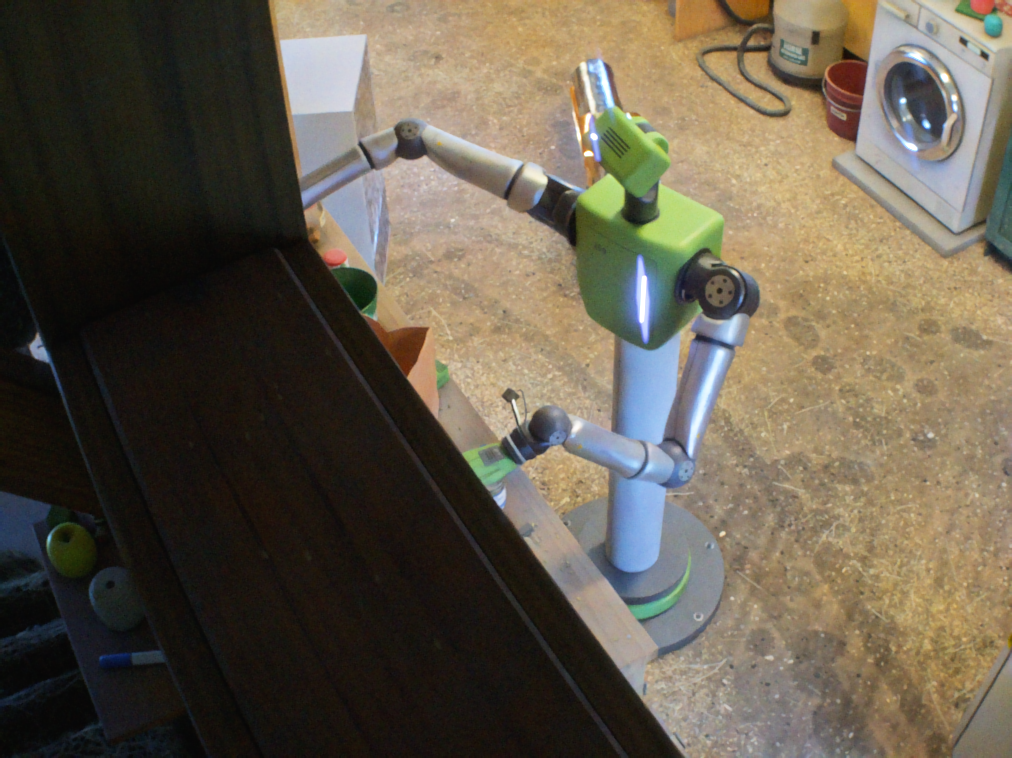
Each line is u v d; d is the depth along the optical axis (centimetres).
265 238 53.9
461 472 45.0
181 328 50.5
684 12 525.8
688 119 489.7
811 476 354.4
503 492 226.8
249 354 49.2
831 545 336.0
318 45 378.6
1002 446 358.8
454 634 39.4
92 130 45.4
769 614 320.7
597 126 222.2
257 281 52.4
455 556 41.7
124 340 50.1
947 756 285.0
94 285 50.2
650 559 314.5
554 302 412.4
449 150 249.0
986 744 253.1
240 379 48.2
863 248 428.6
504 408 378.5
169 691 149.1
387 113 500.3
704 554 330.5
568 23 550.9
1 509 260.2
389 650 39.0
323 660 38.8
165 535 42.7
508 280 421.3
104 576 153.6
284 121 50.4
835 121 475.3
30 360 70.8
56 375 49.4
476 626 39.6
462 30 549.2
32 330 265.8
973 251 426.5
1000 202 400.3
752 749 291.6
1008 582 322.3
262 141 50.4
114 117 45.6
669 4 549.9
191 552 42.1
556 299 413.5
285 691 38.0
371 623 39.8
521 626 39.6
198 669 39.1
